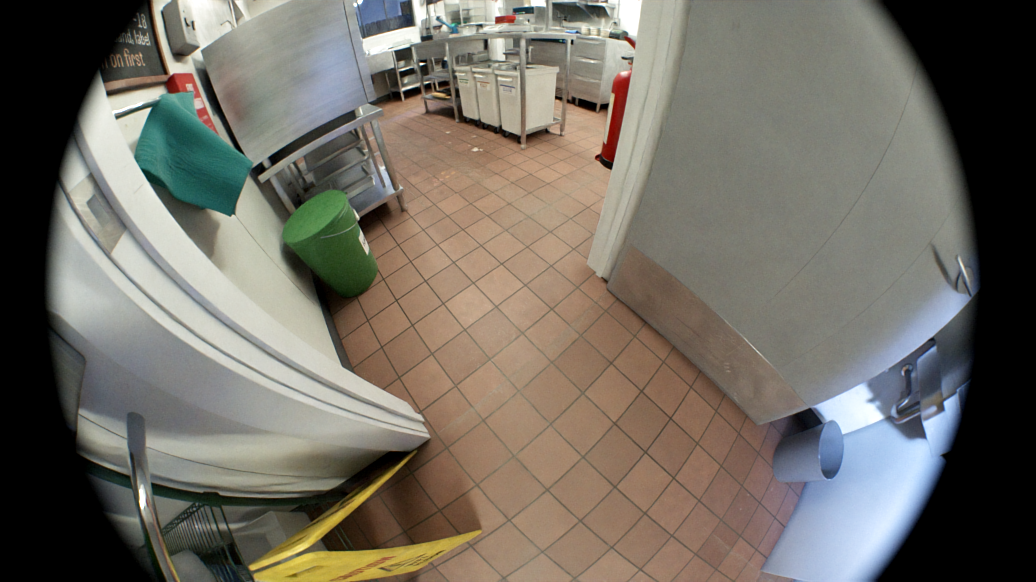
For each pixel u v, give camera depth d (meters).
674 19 0.313
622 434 0.757
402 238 1.326
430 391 0.870
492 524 0.602
